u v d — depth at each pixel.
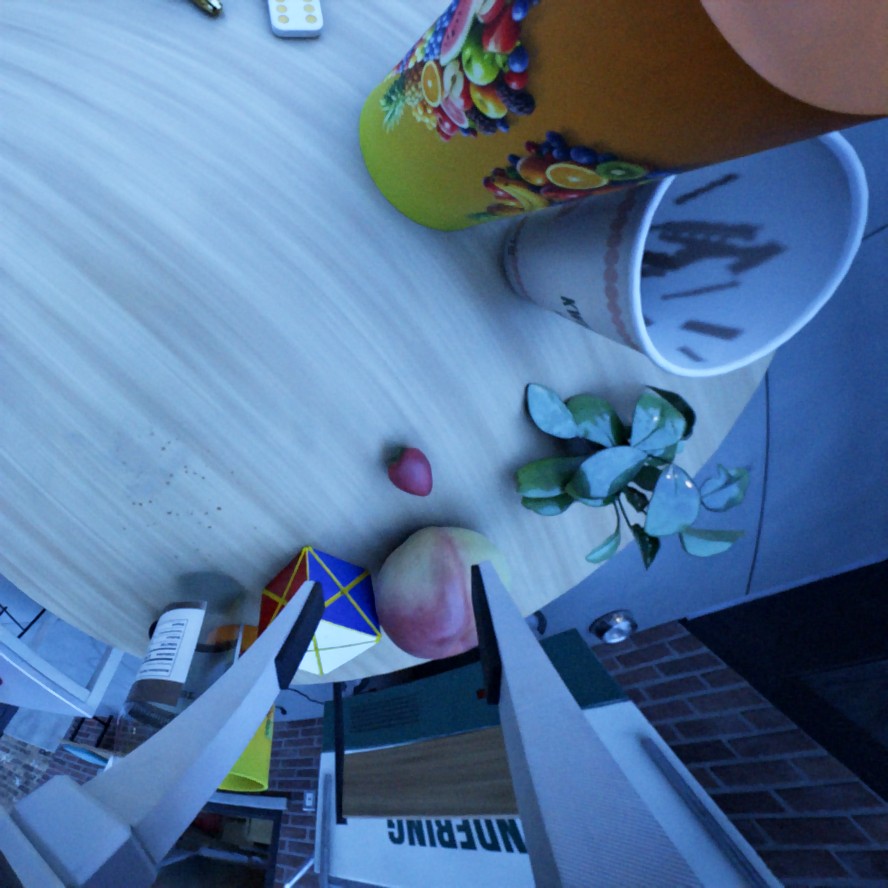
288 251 0.143
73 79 0.148
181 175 0.150
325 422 0.161
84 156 0.164
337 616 0.140
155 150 0.149
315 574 0.166
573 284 0.053
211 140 0.137
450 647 0.093
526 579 0.117
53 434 0.239
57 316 0.206
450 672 0.651
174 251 0.165
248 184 0.139
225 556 0.217
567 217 0.051
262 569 0.208
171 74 0.130
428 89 0.052
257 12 0.099
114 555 0.260
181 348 0.182
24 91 0.161
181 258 0.165
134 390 0.202
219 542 0.215
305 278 0.144
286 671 0.053
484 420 0.119
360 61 0.091
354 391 0.150
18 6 0.137
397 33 0.076
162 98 0.137
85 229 0.179
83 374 0.212
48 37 0.141
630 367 0.065
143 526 0.236
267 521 0.195
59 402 0.227
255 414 0.177
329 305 0.143
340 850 0.386
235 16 0.104
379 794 0.228
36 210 0.187
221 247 0.155
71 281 0.194
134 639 0.299
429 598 0.104
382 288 0.129
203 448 0.196
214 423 0.188
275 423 0.173
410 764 0.235
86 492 0.246
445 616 0.094
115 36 0.130
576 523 0.094
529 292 0.081
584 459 0.075
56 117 0.161
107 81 0.143
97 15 0.127
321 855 0.395
